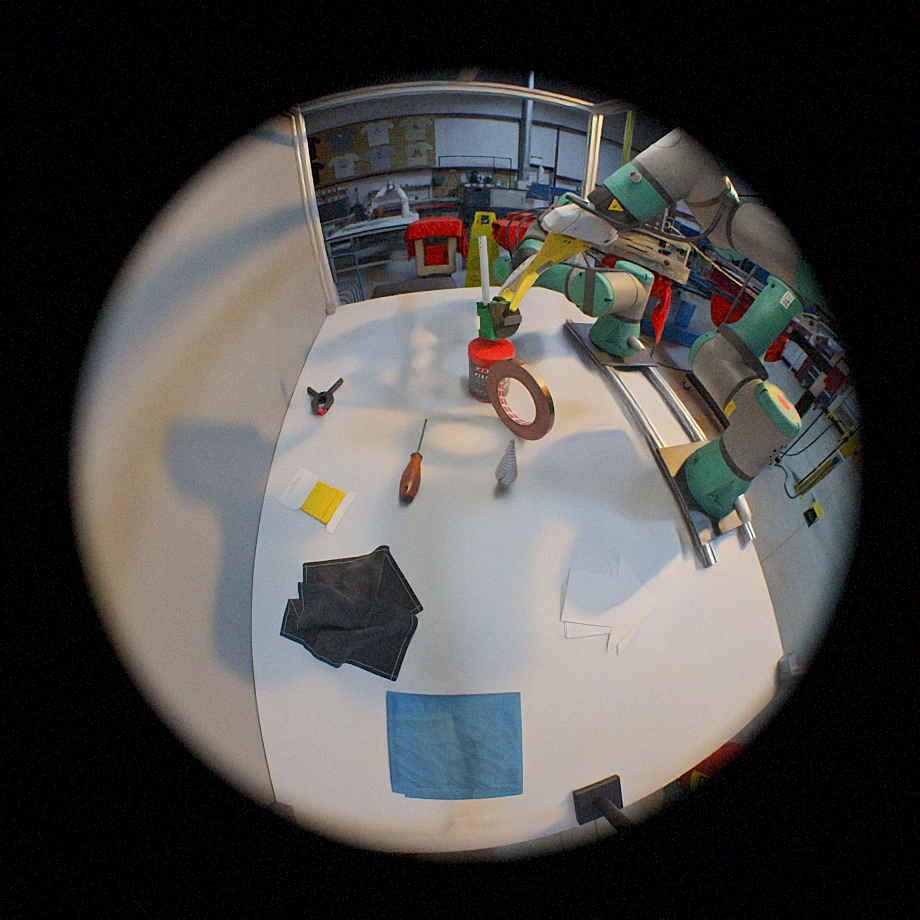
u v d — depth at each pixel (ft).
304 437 1.530
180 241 0.469
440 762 0.645
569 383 1.775
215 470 0.916
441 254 9.028
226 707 0.525
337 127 9.211
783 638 2.454
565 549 1.164
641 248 3.193
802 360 8.134
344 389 1.758
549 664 0.891
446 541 1.195
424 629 0.983
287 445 1.499
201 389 0.822
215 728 0.413
